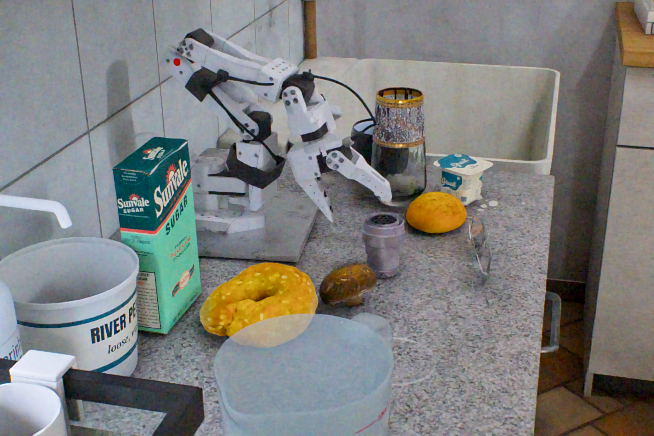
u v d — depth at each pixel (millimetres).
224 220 1098
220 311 881
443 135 1904
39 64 939
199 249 1061
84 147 1046
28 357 421
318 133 1043
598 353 2175
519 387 825
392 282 1007
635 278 2075
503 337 902
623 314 2118
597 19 2346
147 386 406
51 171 981
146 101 1192
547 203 1201
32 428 419
